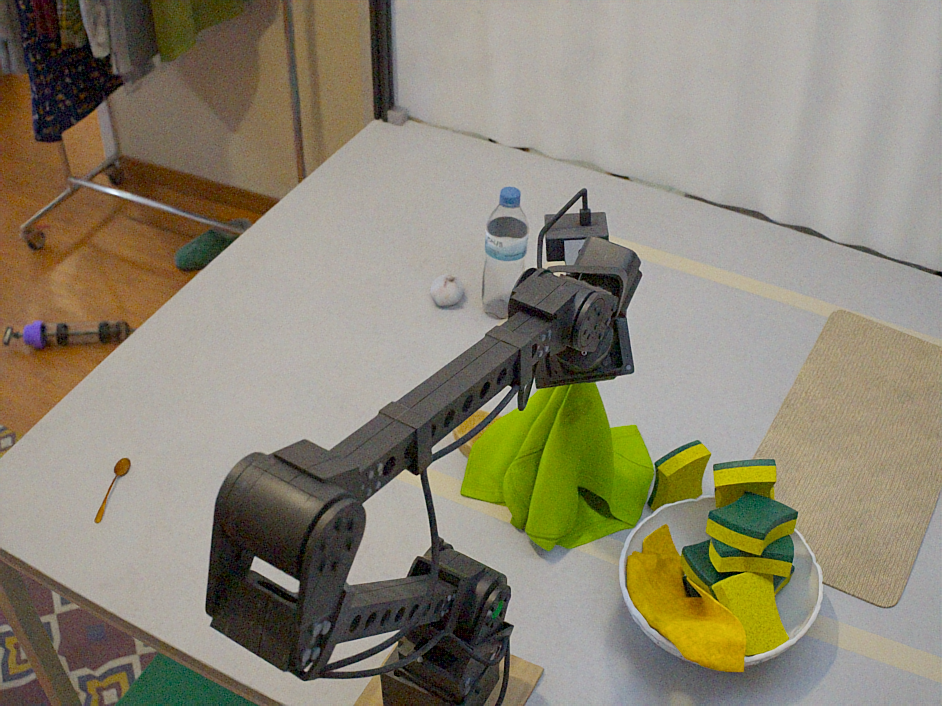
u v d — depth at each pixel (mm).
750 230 1841
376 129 2075
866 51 1603
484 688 1148
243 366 1586
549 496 1306
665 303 1695
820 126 1727
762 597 1167
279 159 3229
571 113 1934
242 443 1473
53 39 2744
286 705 1178
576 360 1103
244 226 3311
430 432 847
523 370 961
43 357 2906
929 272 1910
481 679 1124
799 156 1769
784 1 1631
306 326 1652
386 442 812
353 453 795
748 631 1147
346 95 2971
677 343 1626
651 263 1770
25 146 3733
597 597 1290
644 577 1243
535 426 1316
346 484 766
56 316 3035
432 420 850
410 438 828
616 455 1457
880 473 1425
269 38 2968
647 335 1639
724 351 1613
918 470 1428
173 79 3226
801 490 1406
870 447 1461
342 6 2796
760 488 1234
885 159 1699
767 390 1552
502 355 937
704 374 1577
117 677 2169
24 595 1504
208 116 3254
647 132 1889
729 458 1455
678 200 1904
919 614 1257
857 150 1706
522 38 1886
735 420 1508
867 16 1571
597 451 1341
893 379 1562
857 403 1525
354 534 748
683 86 1802
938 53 1540
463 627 1076
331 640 768
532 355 987
